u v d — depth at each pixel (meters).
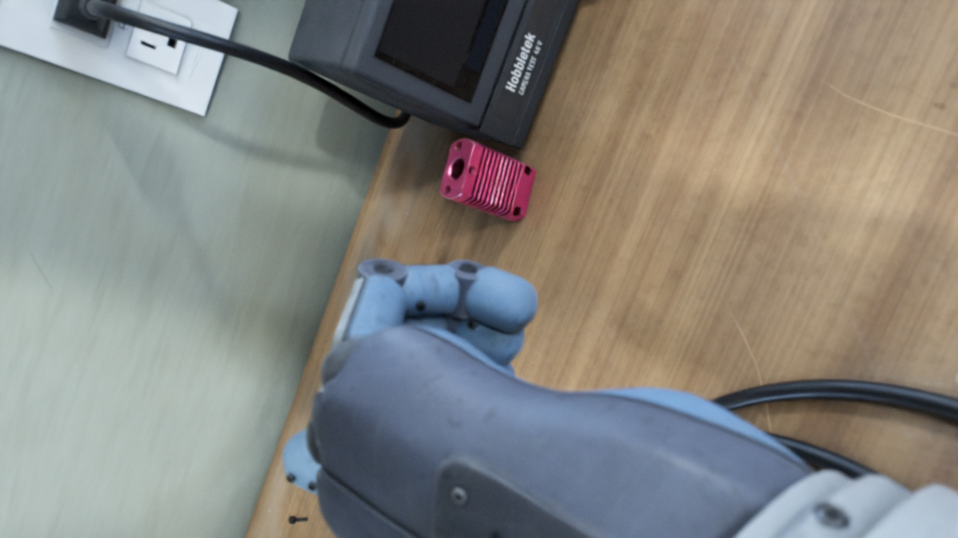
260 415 0.517
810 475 0.093
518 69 0.338
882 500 0.083
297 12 0.434
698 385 0.254
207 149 0.430
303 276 0.499
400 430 0.112
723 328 0.251
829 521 0.079
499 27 0.324
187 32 0.302
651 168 0.292
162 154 0.415
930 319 0.200
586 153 0.324
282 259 0.485
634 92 0.309
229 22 0.408
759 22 0.266
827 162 0.233
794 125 0.246
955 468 0.188
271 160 0.456
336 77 0.342
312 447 0.133
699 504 0.090
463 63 0.318
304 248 0.492
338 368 0.125
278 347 0.506
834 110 0.235
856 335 0.215
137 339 0.444
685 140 0.281
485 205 0.335
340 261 0.512
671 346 0.266
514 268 0.347
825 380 0.214
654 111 0.297
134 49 0.382
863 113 0.227
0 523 0.433
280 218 0.473
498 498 0.101
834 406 0.215
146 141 0.408
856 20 0.236
